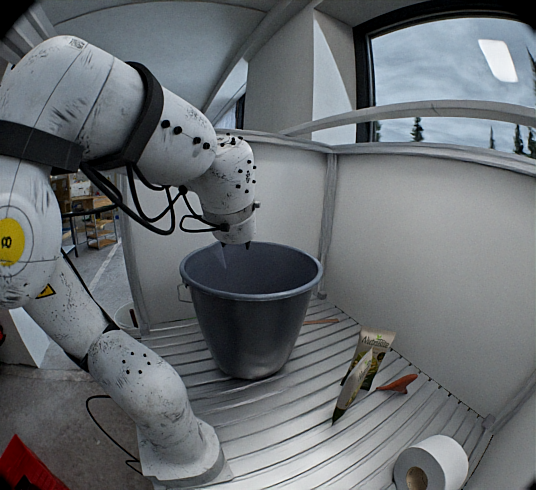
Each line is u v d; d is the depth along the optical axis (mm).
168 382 171
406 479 175
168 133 126
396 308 561
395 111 268
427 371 449
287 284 596
